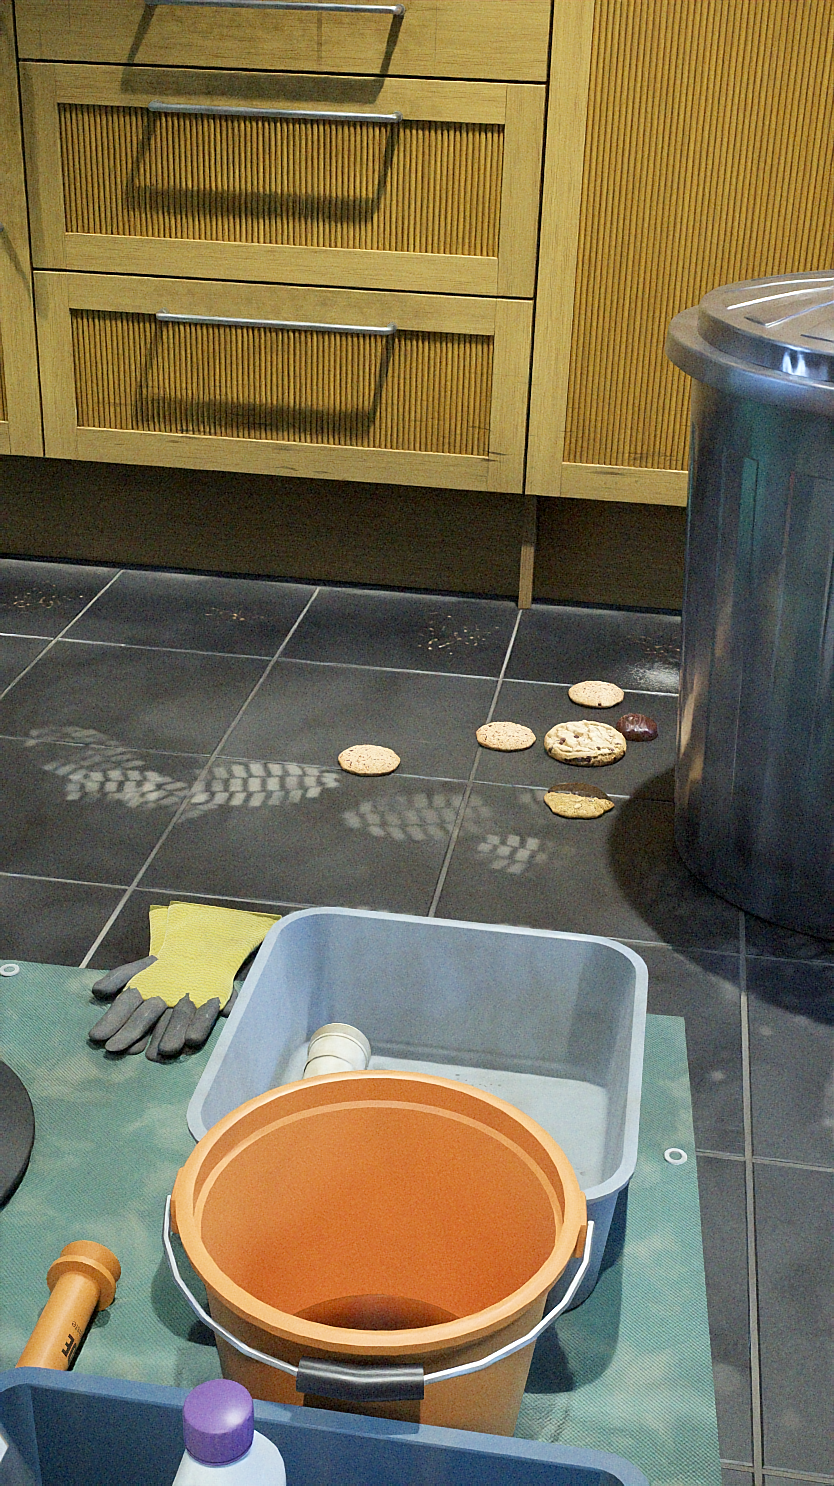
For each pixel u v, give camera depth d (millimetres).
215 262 2254
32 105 2203
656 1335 1151
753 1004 1522
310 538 2472
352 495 2433
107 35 2151
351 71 2123
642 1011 1288
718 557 1556
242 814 1823
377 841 1777
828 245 2126
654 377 2233
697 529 1596
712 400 1514
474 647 2279
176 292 2280
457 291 2219
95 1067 1405
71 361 2345
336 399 2312
